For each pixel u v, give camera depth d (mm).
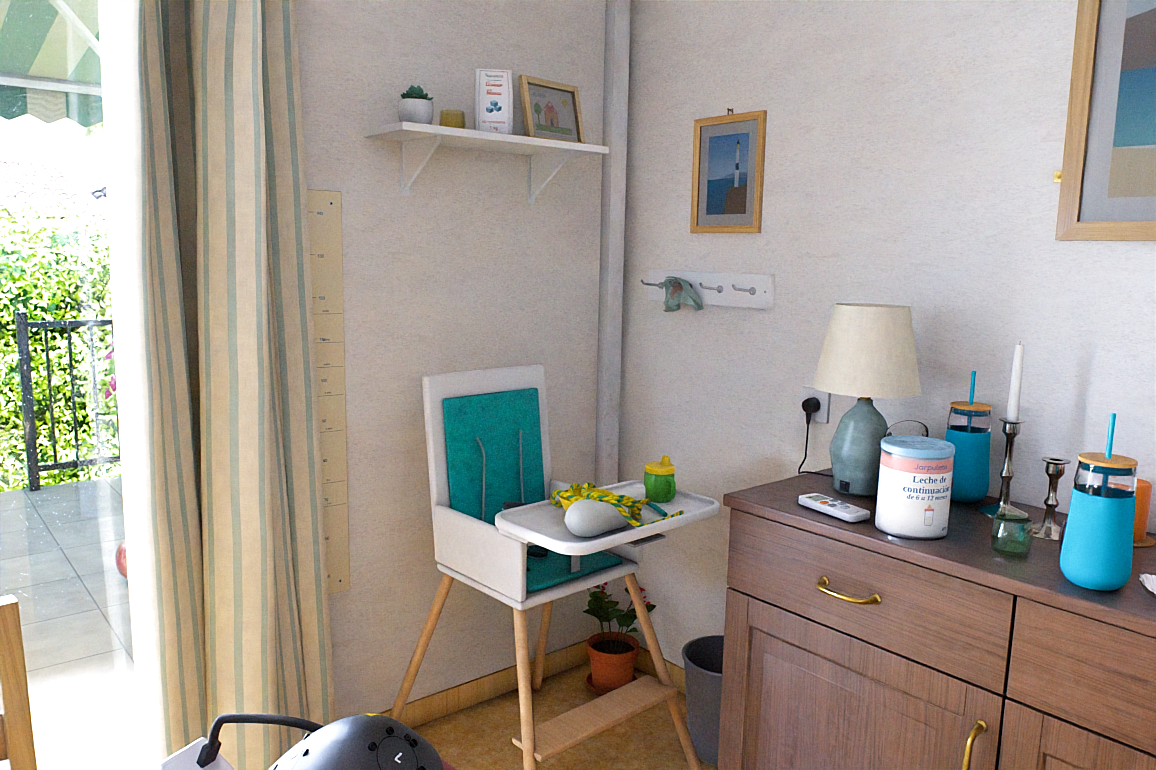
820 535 1639
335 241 2050
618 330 2633
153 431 1646
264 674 1862
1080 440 1685
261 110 1651
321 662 2073
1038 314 1726
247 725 1872
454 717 2437
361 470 2187
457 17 2193
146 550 1699
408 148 2118
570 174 2493
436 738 2329
